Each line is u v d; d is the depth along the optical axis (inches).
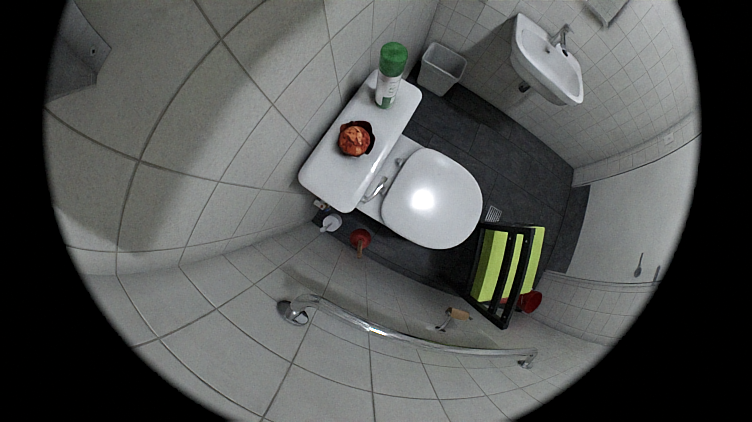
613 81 22.77
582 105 34.84
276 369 4.39
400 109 22.59
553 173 52.32
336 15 12.30
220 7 5.17
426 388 5.40
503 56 43.52
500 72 48.19
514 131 57.34
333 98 19.99
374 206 33.62
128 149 3.53
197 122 6.78
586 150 42.65
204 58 5.76
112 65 2.12
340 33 14.17
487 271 27.41
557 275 32.54
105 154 2.41
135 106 3.52
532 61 25.94
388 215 31.47
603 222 26.83
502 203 49.08
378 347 10.99
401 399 4.03
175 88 5.05
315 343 8.74
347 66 18.75
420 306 25.42
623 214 19.95
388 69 15.60
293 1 8.33
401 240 45.60
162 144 5.21
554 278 33.05
